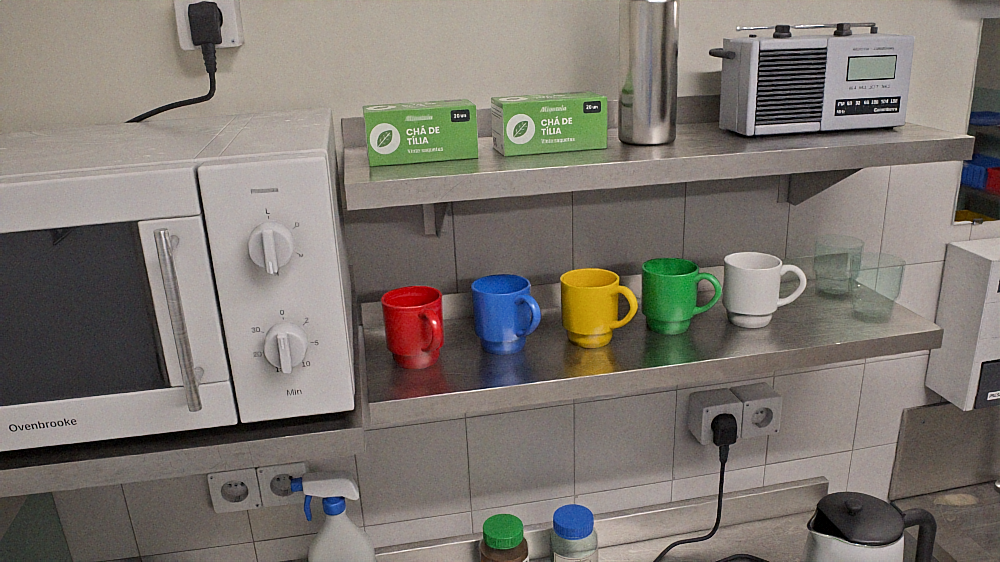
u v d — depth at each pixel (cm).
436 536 130.3
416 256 113.4
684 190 118.0
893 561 102.2
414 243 112.7
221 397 73.3
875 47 98.7
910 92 119.7
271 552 125.3
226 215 67.8
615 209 116.8
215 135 82.0
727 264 108.2
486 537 119.7
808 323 110.0
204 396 73.0
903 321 109.2
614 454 131.5
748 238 122.7
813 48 97.5
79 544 118.4
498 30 104.9
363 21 101.3
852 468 143.1
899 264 130.0
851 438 140.7
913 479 145.5
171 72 98.8
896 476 144.4
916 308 133.7
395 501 126.5
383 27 102.0
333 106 104.2
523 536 121.4
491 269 116.3
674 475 135.5
